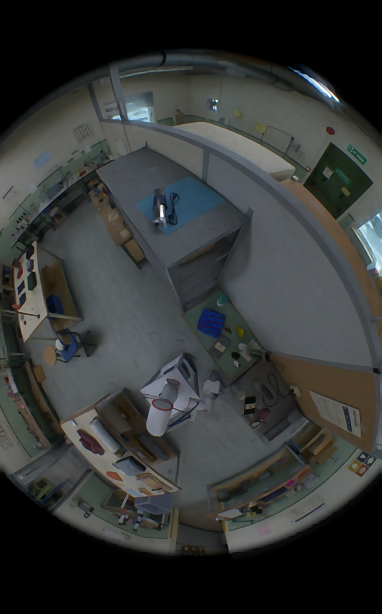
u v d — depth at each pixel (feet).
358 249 5.160
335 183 4.281
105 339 7.259
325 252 1.116
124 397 6.201
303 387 3.116
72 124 2.958
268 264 2.120
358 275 1.527
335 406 1.872
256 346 4.360
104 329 7.358
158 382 4.107
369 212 3.200
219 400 6.692
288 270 1.802
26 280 4.917
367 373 0.989
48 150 3.527
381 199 1.985
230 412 6.545
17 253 7.873
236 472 5.543
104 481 4.879
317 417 2.937
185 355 7.143
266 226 1.669
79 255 8.224
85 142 5.182
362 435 0.905
